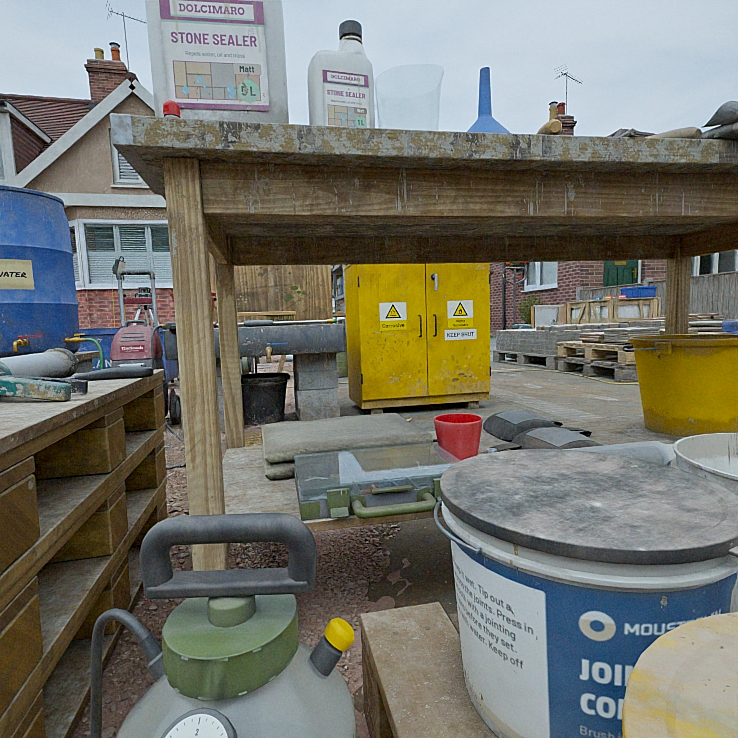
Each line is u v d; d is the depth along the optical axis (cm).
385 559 111.7
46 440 60.4
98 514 82.5
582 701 41.2
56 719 67.7
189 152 62.3
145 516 105.1
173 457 206.3
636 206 79.1
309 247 125.0
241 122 62.2
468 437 101.1
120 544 88.3
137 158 63.9
